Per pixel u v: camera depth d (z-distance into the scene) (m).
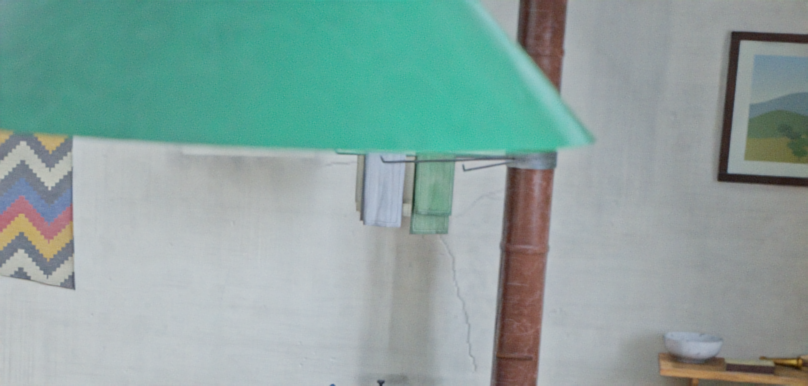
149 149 5.350
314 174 5.268
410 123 0.756
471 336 5.259
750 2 4.958
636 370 5.183
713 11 4.980
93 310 5.464
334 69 0.760
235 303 5.377
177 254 5.386
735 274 5.088
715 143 5.039
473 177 5.182
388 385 5.330
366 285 5.294
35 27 0.795
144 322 5.440
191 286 5.394
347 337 5.330
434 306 5.266
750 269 5.078
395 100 0.760
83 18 0.785
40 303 5.494
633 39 5.032
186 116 0.743
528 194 4.847
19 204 5.434
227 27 0.766
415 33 0.788
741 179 5.017
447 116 0.767
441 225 4.881
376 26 0.780
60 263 5.449
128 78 0.758
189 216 5.360
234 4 0.773
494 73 0.803
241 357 5.401
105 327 5.466
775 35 4.936
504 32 0.852
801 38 4.925
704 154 5.049
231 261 5.358
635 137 5.077
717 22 4.983
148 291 5.421
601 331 5.184
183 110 0.745
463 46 0.801
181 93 0.750
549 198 4.869
